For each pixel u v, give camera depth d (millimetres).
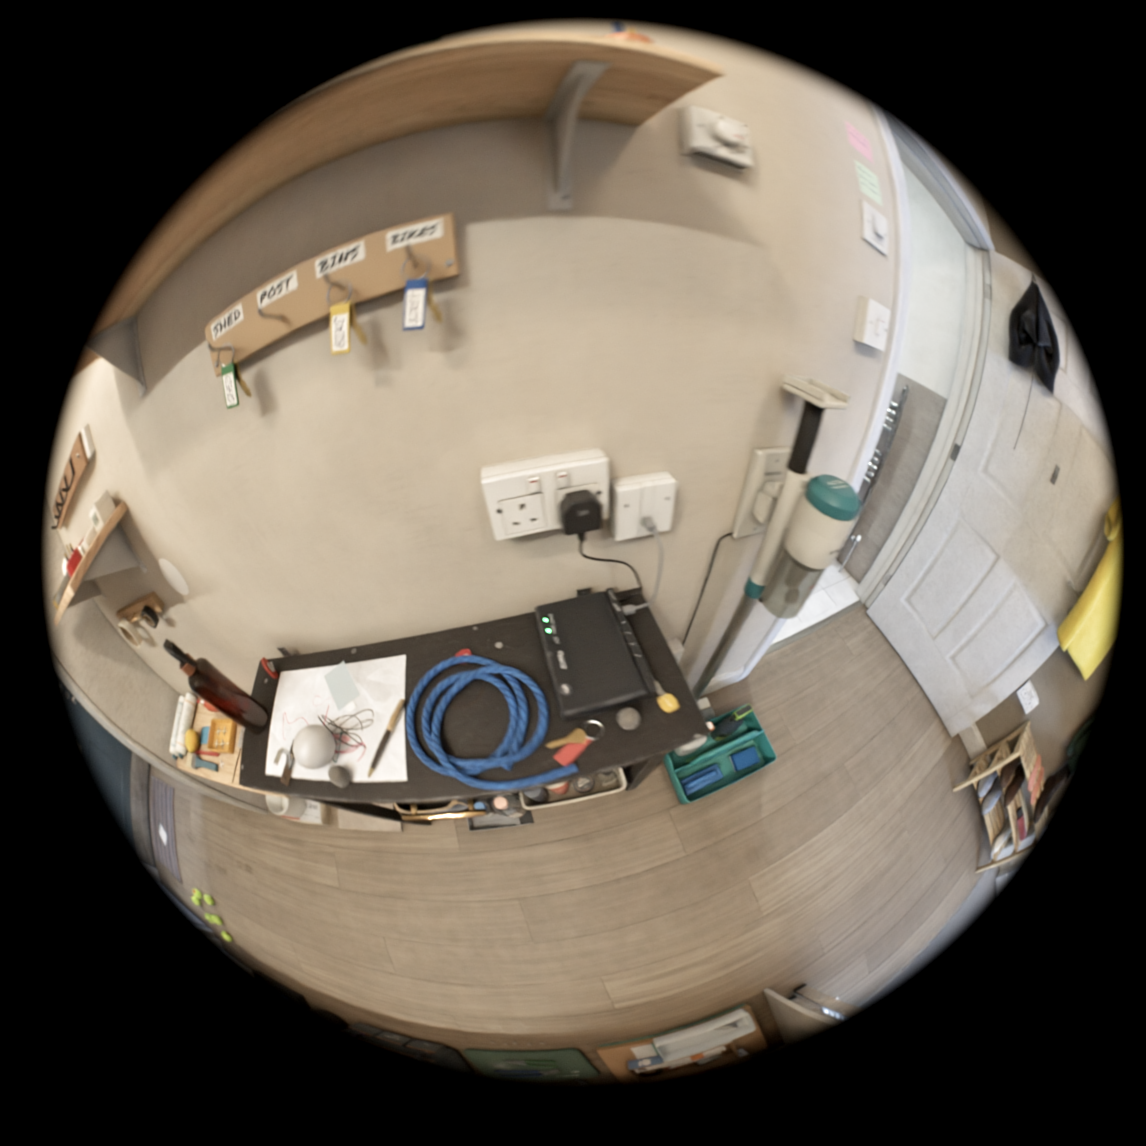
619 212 211
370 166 103
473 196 170
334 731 371
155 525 213
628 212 212
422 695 433
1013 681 422
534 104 82
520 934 536
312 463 299
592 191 190
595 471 379
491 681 444
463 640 508
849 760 864
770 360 364
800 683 1165
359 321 223
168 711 361
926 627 982
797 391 350
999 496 525
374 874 624
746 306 306
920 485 960
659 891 653
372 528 383
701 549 589
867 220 180
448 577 474
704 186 189
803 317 321
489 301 255
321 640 485
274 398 232
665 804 891
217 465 237
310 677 435
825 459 521
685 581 642
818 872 564
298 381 234
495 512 380
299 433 271
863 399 441
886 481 1220
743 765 929
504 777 350
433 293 232
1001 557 548
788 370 379
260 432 246
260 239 100
